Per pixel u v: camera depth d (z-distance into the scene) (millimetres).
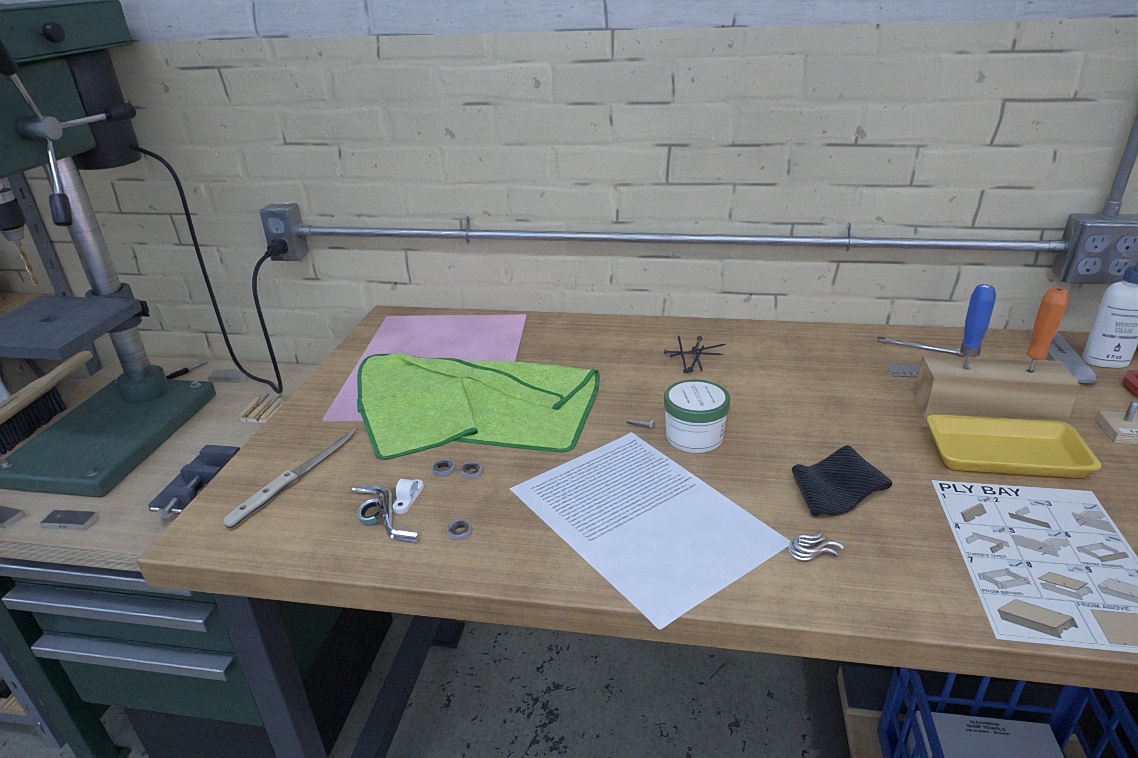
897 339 1305
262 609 1014
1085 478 955
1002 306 1312
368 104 1316
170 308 1614
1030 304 1302
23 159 1123
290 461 1052
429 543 894
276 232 1420
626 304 1430
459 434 1078
